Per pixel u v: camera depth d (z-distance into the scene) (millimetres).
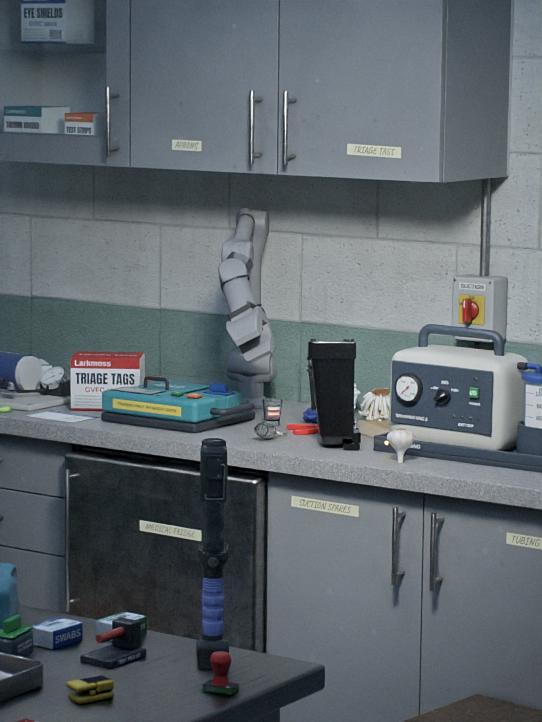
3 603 3385
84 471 5055
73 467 5072
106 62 5263
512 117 5028
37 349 5928
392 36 4801
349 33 4862
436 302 5203
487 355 4680
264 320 4961
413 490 4554
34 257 5895
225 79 5067
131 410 5076
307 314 5415
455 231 5149
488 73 4919
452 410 4680
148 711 3070
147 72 5192
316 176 4958
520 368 4663
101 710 3072
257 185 5454
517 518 4467
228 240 5121
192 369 5638
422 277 5216
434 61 4749
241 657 3345
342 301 5352
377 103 4843
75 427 5055
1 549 5285
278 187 5419
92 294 5797
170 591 4953
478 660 4560
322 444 4863
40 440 5173
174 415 5006
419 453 4727
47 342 5905
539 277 5038
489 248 5105
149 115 5204
